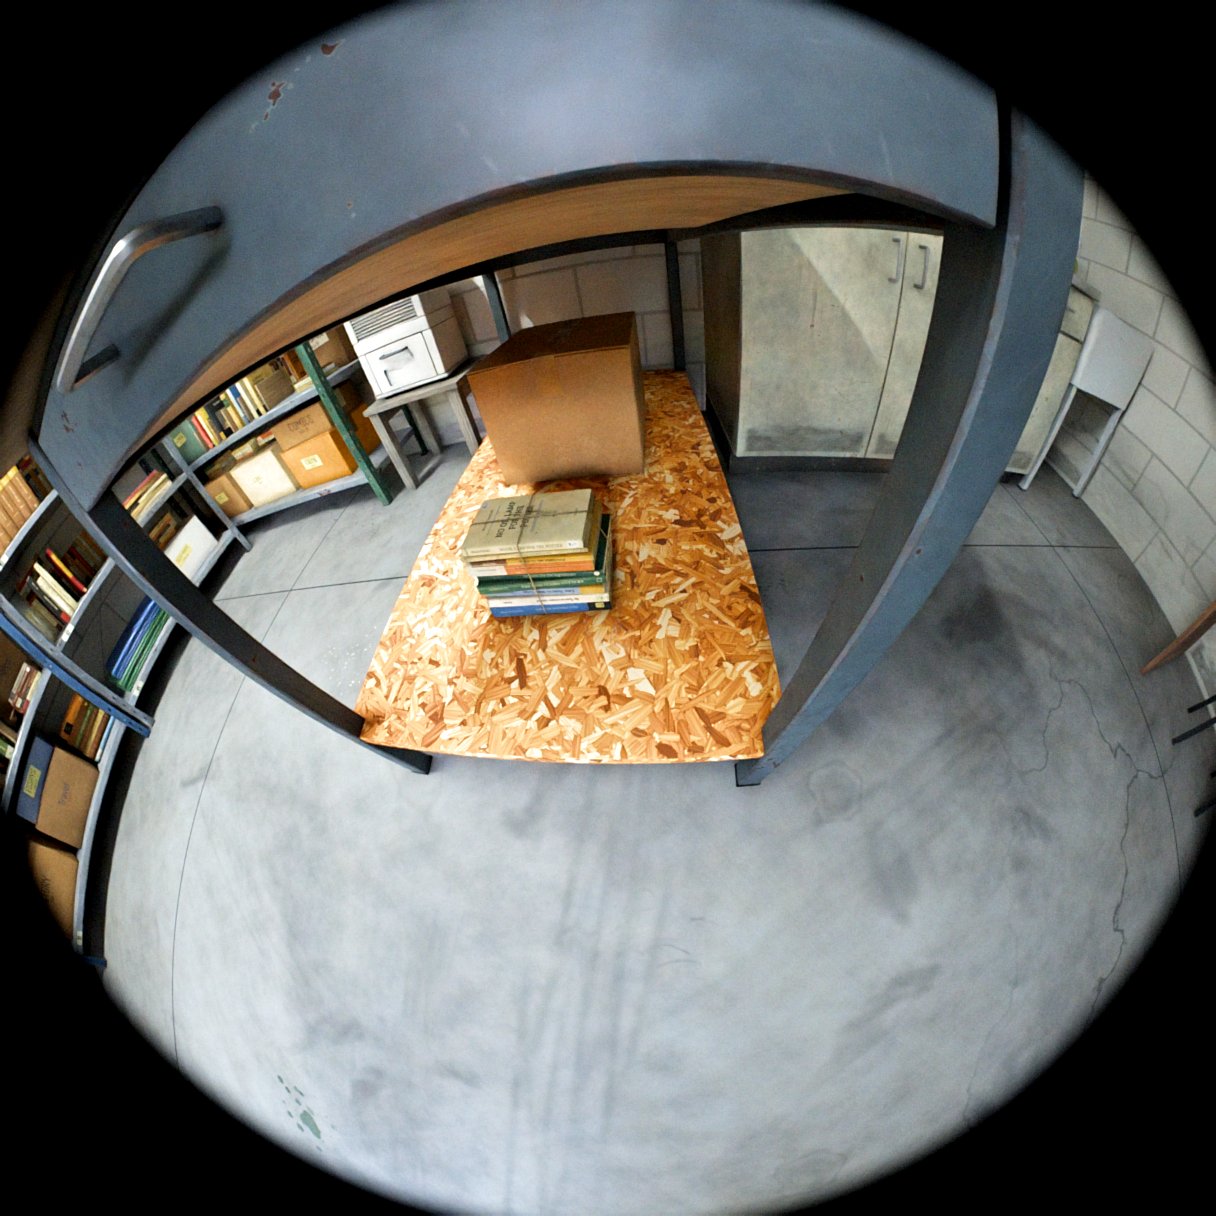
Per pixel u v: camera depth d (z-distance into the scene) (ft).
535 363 2.090
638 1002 1.246
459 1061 0.984
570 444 2.575
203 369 0.269
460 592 2.214
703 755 1.433
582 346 2.086
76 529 1.904
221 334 0.229
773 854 1.666
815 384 2.721
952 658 2.128
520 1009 1.244
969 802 1.506
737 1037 1.026
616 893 1.664
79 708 1.591
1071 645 1.841
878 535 0.560
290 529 4.876
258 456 3.948
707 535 2.220
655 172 0.186
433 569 2.395
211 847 1.759
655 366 4.425
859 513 3.199
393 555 3.789
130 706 2.350
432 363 3.410
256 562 4.497
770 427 3.126
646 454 2.906
